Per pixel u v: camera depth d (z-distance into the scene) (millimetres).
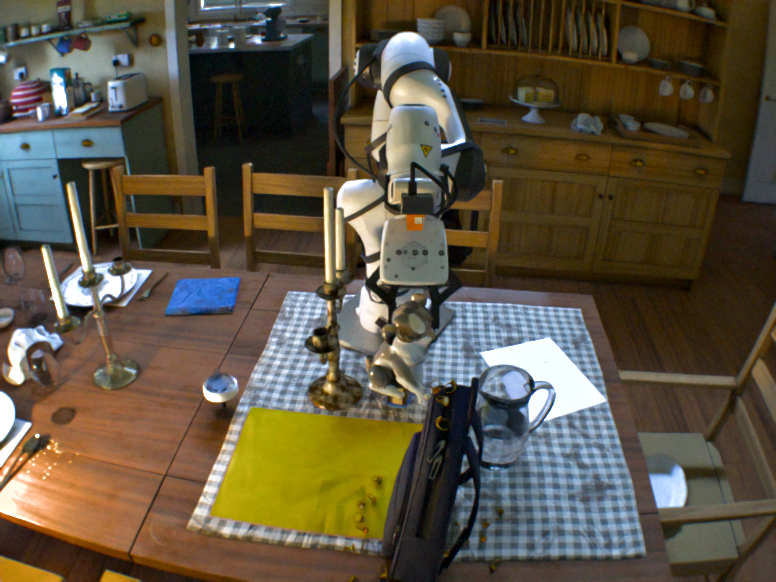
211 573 911
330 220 1131
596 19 2844
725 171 4673
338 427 1250
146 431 1209
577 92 3198
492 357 1474
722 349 2736
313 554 964
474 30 3101
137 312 1617
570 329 1582
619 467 1135
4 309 1547
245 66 5644
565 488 1095
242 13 7636
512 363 1453
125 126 3086
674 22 2899
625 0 2813
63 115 3203
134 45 3312
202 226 2147
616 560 931
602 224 3094
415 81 1080
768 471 1209
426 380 1395
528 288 3259
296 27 7131
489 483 1115
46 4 3216
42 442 1140
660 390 2479
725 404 1520
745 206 4534
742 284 3331
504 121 2977
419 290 1591
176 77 3414
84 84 3359
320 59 7333
